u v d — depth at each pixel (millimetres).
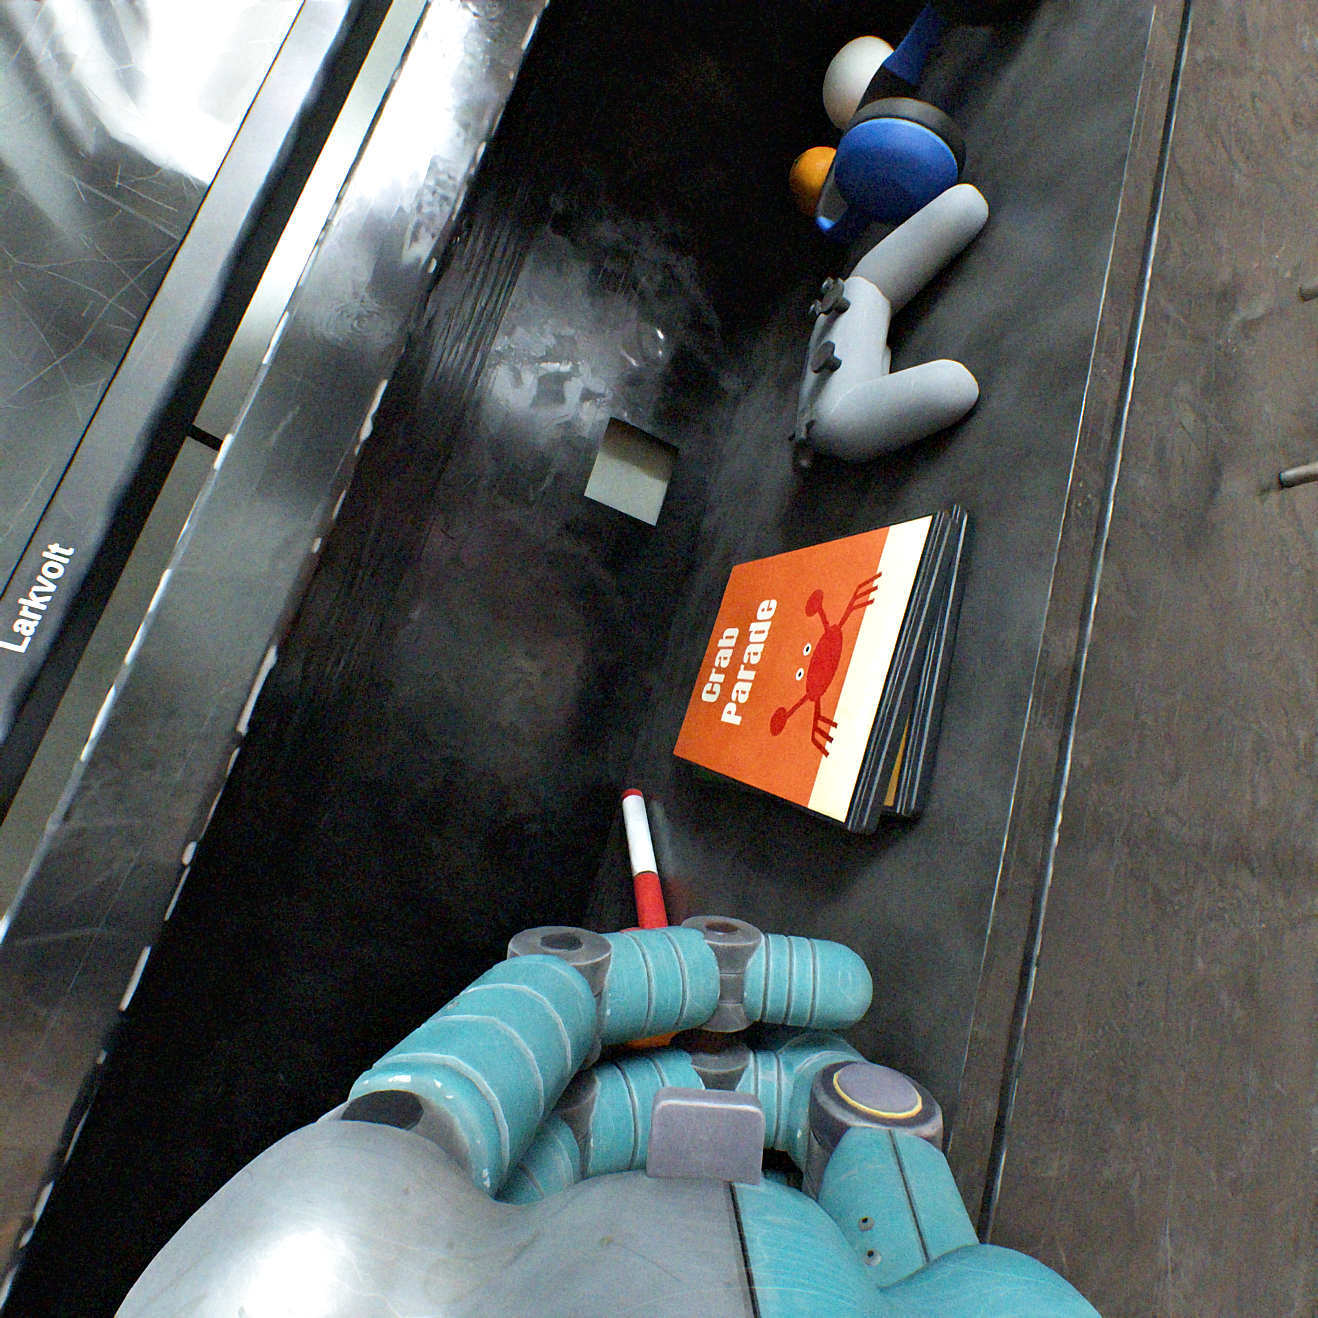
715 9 615
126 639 483
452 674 534
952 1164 210
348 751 501
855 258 512
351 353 149
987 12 414
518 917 538
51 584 222
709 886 394
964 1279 95
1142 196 288
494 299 384
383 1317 75
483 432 559
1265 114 329
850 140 391
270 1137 243
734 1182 85
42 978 121
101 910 125
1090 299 279
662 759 522
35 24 233
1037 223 327
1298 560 308
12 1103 118
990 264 351
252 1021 320
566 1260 74
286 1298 73
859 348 373
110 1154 163
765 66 649
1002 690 252
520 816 545
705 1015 196
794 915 316
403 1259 80
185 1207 202
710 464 638
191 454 508
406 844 511
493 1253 82
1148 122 294
